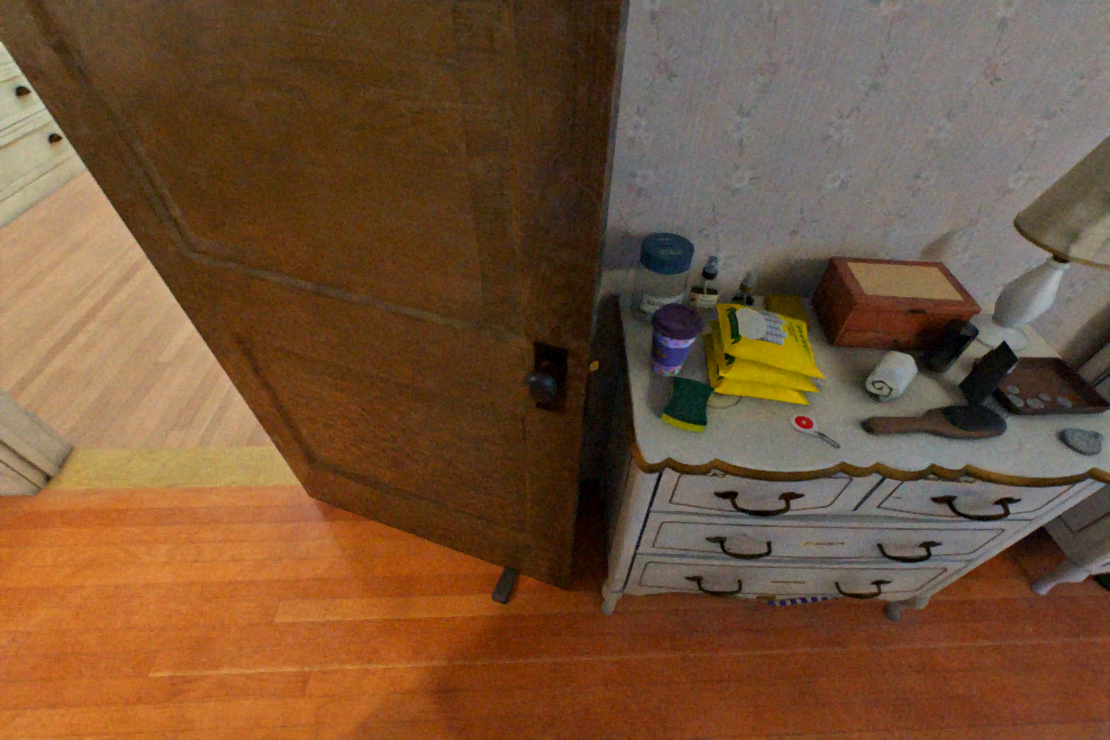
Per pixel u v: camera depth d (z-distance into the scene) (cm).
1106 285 111.7
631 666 124.2
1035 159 89.6
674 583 115.7
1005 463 76.0
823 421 80.9
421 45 48.5
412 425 101.3
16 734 111.9
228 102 60.9
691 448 76.6
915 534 95.4
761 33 73.8
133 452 164.7
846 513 92.3
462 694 119.2
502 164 55.2
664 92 79.1
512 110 49.8
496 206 59.1
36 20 61.8
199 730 113.2
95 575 136.8
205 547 143.0
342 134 58.6
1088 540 126.1
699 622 131.8
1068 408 81.2
